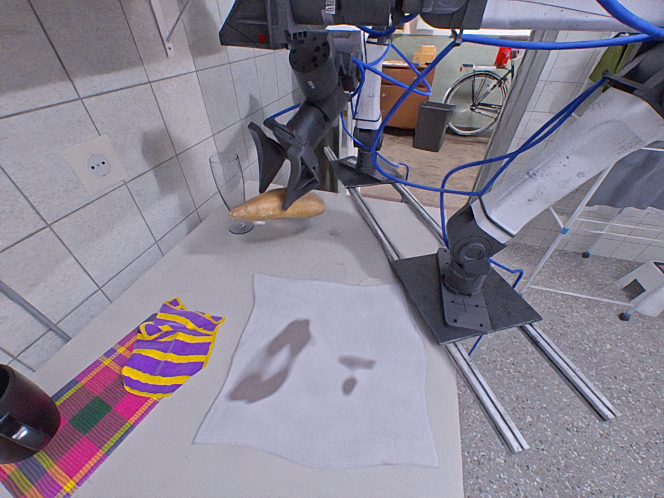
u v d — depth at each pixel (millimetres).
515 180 372
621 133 295
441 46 3432
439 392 399
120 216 551
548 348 431
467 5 251
